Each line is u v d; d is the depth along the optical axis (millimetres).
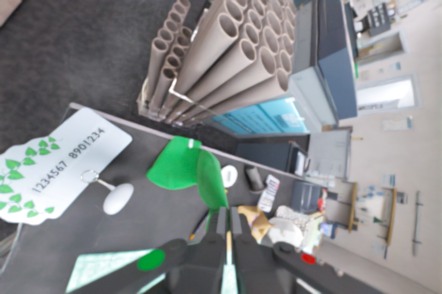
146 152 192
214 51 251
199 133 1232
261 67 283
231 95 441
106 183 161
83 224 144
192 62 306
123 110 849
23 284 106
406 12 2286
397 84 2345
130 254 173
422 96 1877
